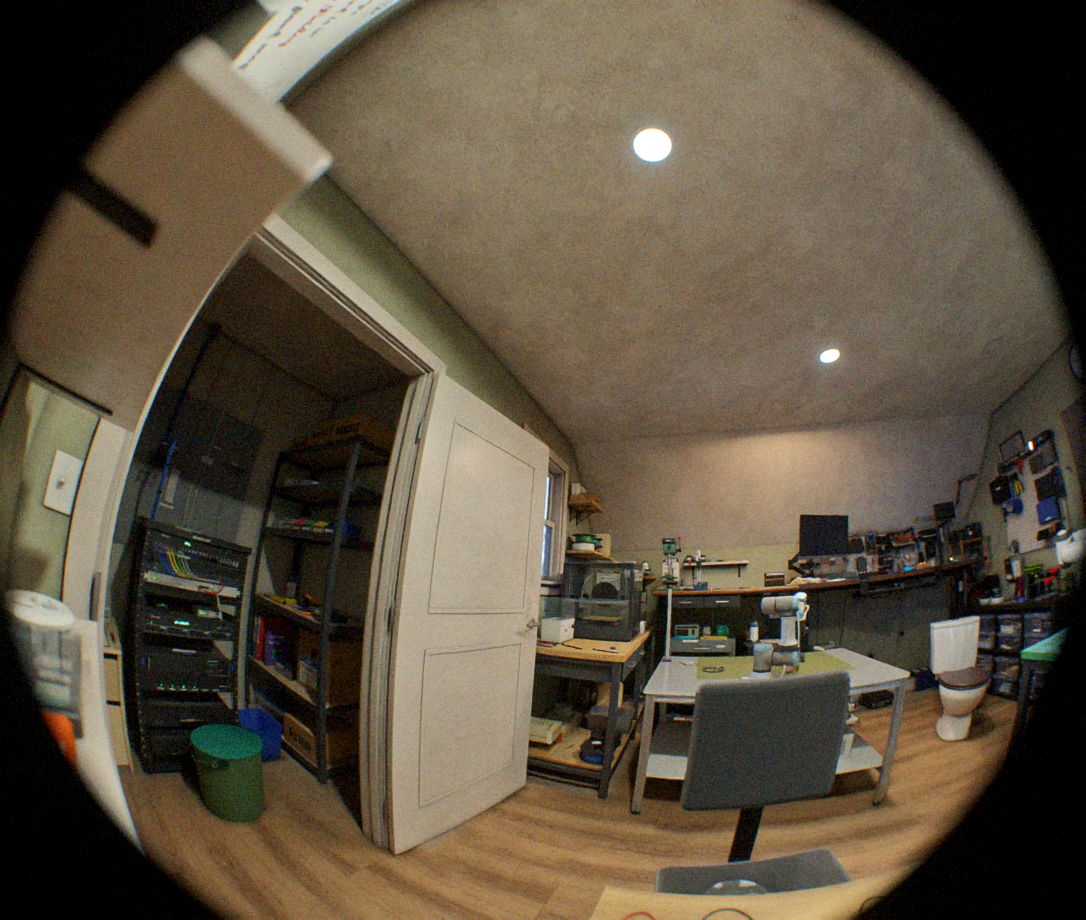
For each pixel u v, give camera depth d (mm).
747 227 993
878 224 749
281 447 2105
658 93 603
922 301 963
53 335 103
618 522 3326
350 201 978
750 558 2911
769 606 1305
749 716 576
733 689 614
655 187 927
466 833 983
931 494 2017
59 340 112
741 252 1109
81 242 56
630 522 3282
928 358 1279
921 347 1229
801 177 726
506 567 1621
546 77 598
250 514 1847
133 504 1114
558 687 2456
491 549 1547
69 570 264
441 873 700
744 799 494
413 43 464
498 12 396
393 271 1221
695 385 2068
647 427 2688
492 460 1633
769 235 996
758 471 2638
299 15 126
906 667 1821
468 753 1197
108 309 109
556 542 2673
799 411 2166
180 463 1409
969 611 1565
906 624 1974
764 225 962
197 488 1505
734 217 968
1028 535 970
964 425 1651
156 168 51
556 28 444
